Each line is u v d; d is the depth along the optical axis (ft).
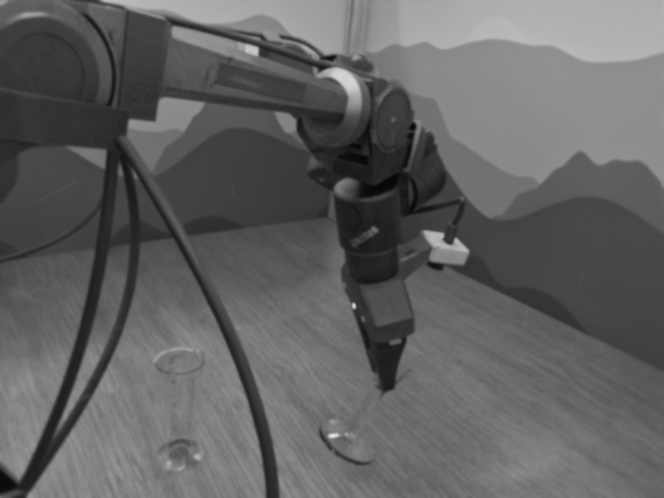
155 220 4.169
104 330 2.986
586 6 3.155
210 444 2.261
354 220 1.592
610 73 3.102
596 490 2.210
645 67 2.957
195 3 3.840
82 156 3.733
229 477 2.107
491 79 3.706
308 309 3.408
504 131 3.682
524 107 3.544
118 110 0.836
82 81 0.807
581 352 3.212
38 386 2.505
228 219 4.523
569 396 2.794
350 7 4.495
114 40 0.828
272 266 3.961
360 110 1.367
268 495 0.789
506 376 2.912
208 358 2.827
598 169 3.227
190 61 1.006
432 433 2.442
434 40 4.036
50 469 2.067
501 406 2.668
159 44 0.879
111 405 2.429
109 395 2.490
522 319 3.534
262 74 1.137
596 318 3.358
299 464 2.201
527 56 3.480
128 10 0.827
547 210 3.516
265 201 4.671
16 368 2.613
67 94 0.796
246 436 2.322
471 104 3.859
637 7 2.948
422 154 1.693
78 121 0.801
